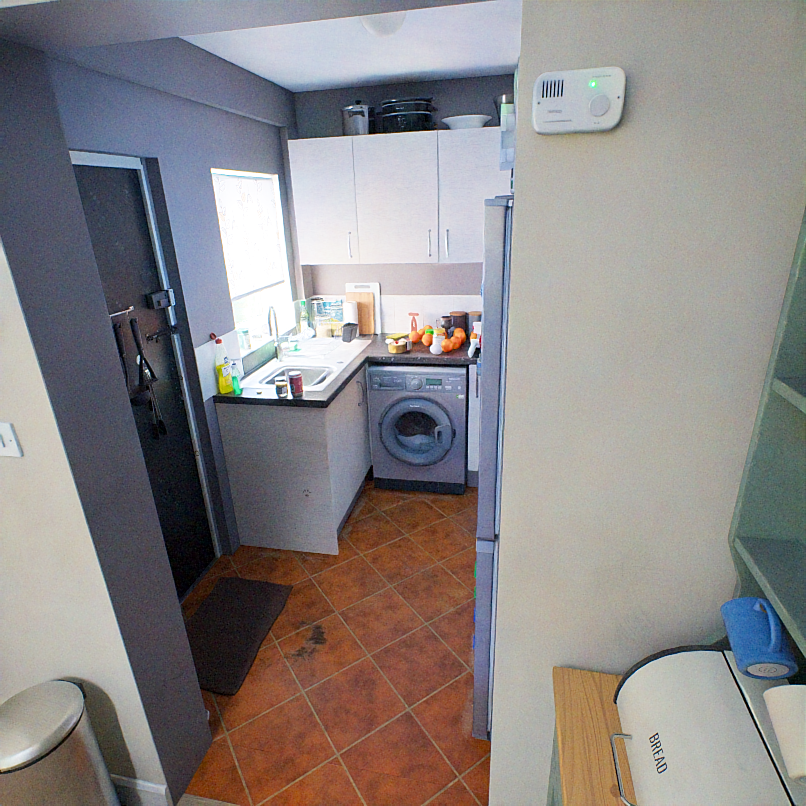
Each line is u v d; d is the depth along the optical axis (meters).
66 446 1.173
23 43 1.021
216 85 2.405
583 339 0.846
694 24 0.672
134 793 1.614
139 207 2.125
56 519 1.254
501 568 1.044
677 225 0.759
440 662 2.120
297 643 2.238
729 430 0.852
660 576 0.977
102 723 1.535
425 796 1.645
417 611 2.388
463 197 2.963
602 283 0.809
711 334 0.804
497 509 1.436
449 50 2.462
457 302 3.501
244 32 2.101
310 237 3.227
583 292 0.819
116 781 1.616
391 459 3.290
